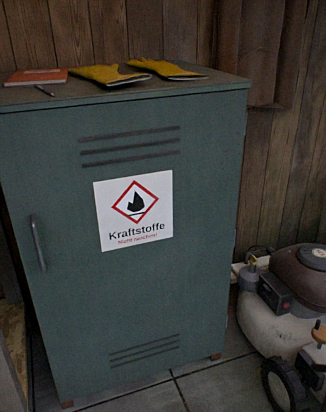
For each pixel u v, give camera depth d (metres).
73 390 1.160
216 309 1.204
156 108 0.812
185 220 0.987
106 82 0.769
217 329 1.256
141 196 0.905
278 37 1.261
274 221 1.775
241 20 1.207
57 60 1.131
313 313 1.295
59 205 0.844
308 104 1.518
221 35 1.207
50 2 1.054
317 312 1.296
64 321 1.013
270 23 1.234
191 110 0.841
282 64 1.329
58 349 1.055
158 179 0.898
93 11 1.100
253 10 1.188
